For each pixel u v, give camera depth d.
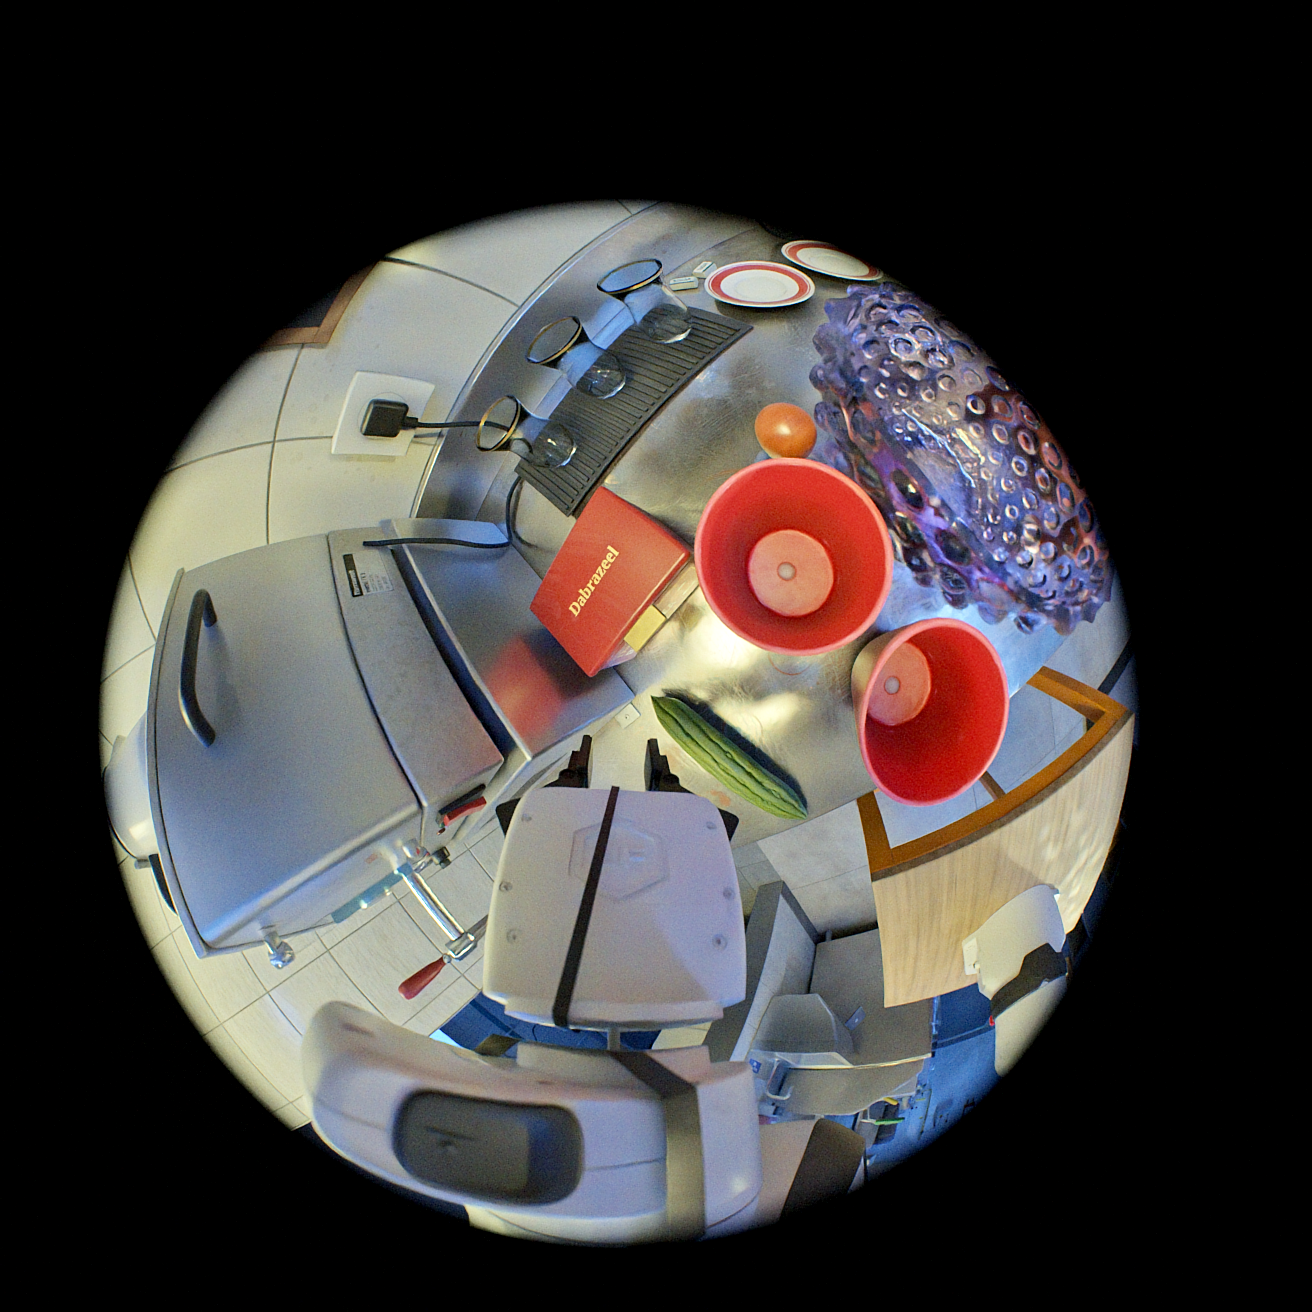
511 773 0.208
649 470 0.203
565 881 0.092
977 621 0.101
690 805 0.131
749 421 0.140
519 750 0.190
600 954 0.069
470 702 0.206
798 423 0.080
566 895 0.087
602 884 0.092
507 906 0.082
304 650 0.110
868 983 0.685
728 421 0.148
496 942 0.071
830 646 0.117
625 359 0.141
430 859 0.168
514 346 0.116
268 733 0.080
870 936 0.913
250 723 0.071
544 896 0.086
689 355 0.119
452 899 0.469
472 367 0.125
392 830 0.118
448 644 0.197
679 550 0.159
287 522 0.123
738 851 1.370
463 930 0.241
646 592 0.181
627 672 0.299
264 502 0.079
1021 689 0.366
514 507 0.292
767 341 0.081
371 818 0.108
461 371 0.123
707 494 0.190
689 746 0.249
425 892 0.236
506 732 0.191
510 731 0.189
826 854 1.097
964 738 0.097
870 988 0.652
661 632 0.263
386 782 0.122
